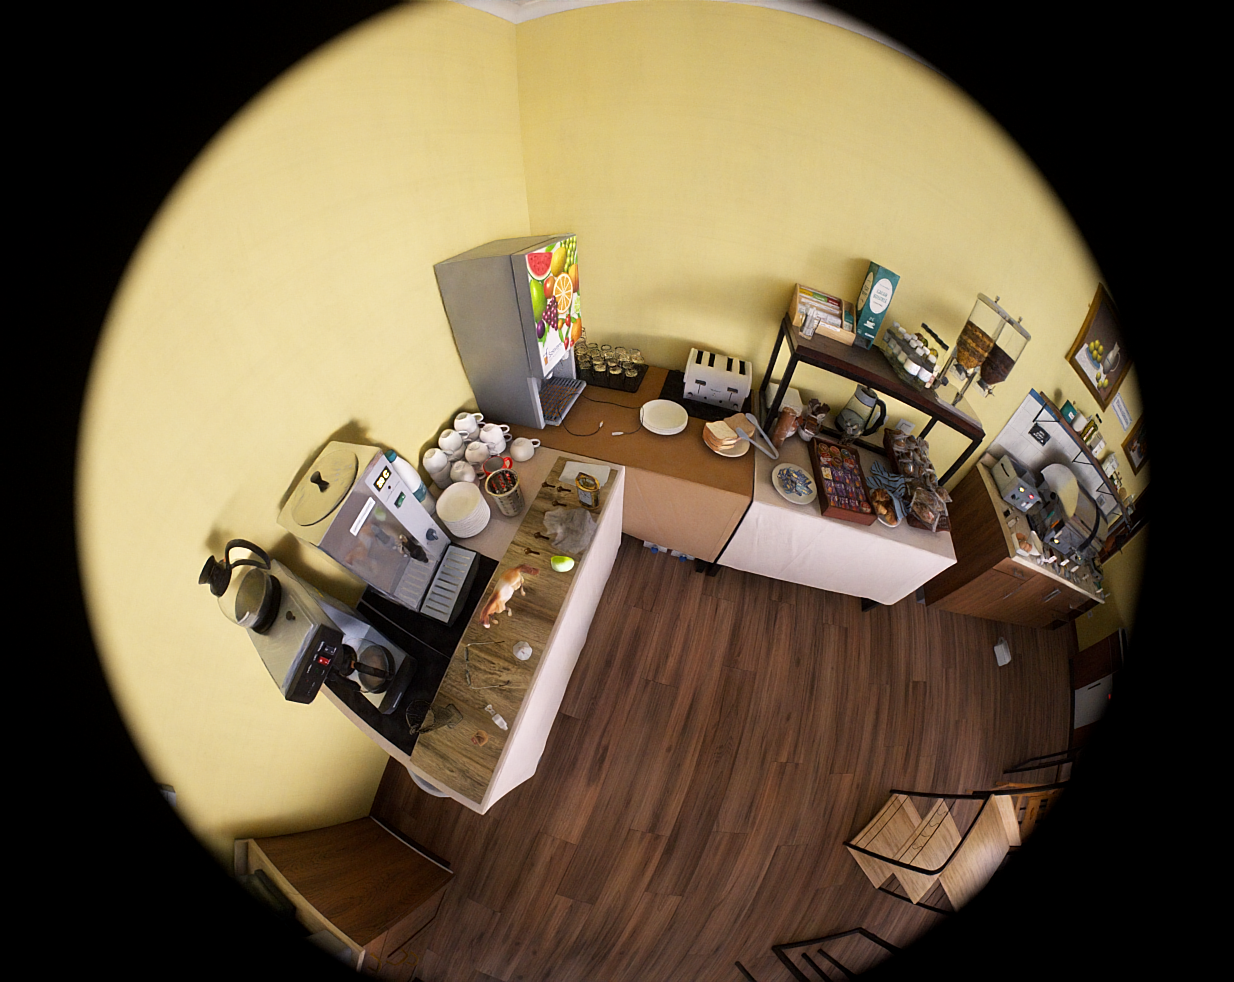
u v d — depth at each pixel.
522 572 0.922
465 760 0.589
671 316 1.359
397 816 0.825
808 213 0.750
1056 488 0.607
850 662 1.323
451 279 0.796
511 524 1.024
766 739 1.149
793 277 0.995
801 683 1.299
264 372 0.402
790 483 1.078
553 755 1.149
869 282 0.775
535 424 1.261
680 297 1.266
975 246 0.416
